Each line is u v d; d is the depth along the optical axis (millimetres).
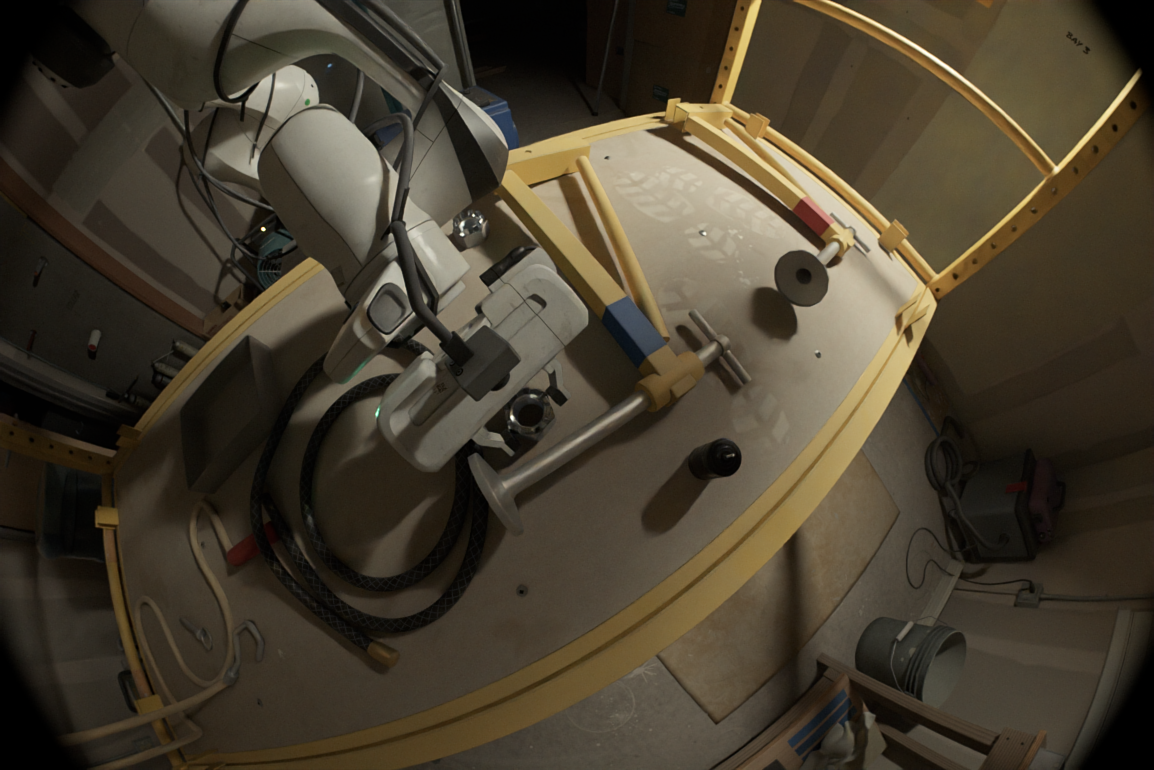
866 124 863
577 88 2213
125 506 218
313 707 173
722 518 273
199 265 982
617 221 374
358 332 134
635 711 703
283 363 335
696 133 484
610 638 231
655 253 395
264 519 256
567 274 351
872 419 306
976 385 906
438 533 267
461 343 160
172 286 904
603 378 328
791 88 1050
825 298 376
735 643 783
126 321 685
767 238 416
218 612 197
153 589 178
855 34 605
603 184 452
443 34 1003
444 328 150
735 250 402
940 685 373
